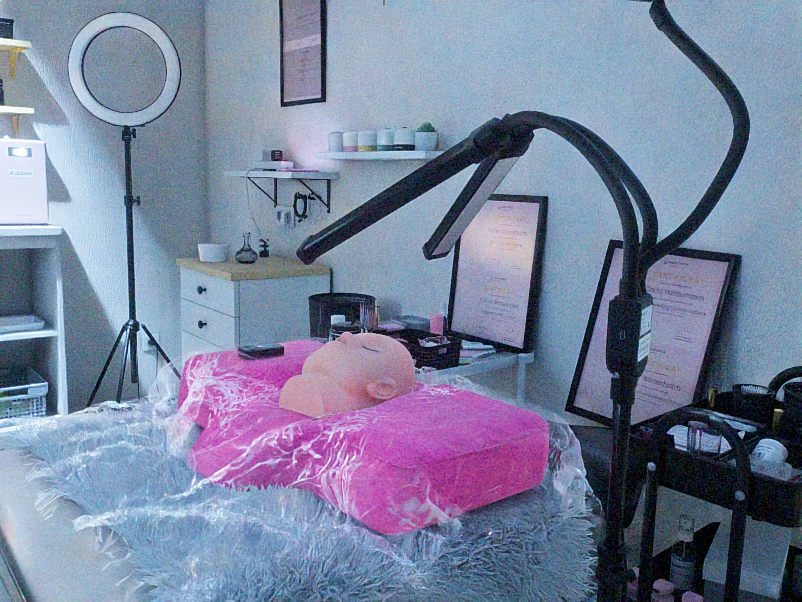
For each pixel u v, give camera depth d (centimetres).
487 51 212.8
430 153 221.4
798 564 140.6
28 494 109.7
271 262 294.7
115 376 359.8
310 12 283.1
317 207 292.2
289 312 277.0
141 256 359.4
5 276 324.4
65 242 337.9
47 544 95.3
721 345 163.2
